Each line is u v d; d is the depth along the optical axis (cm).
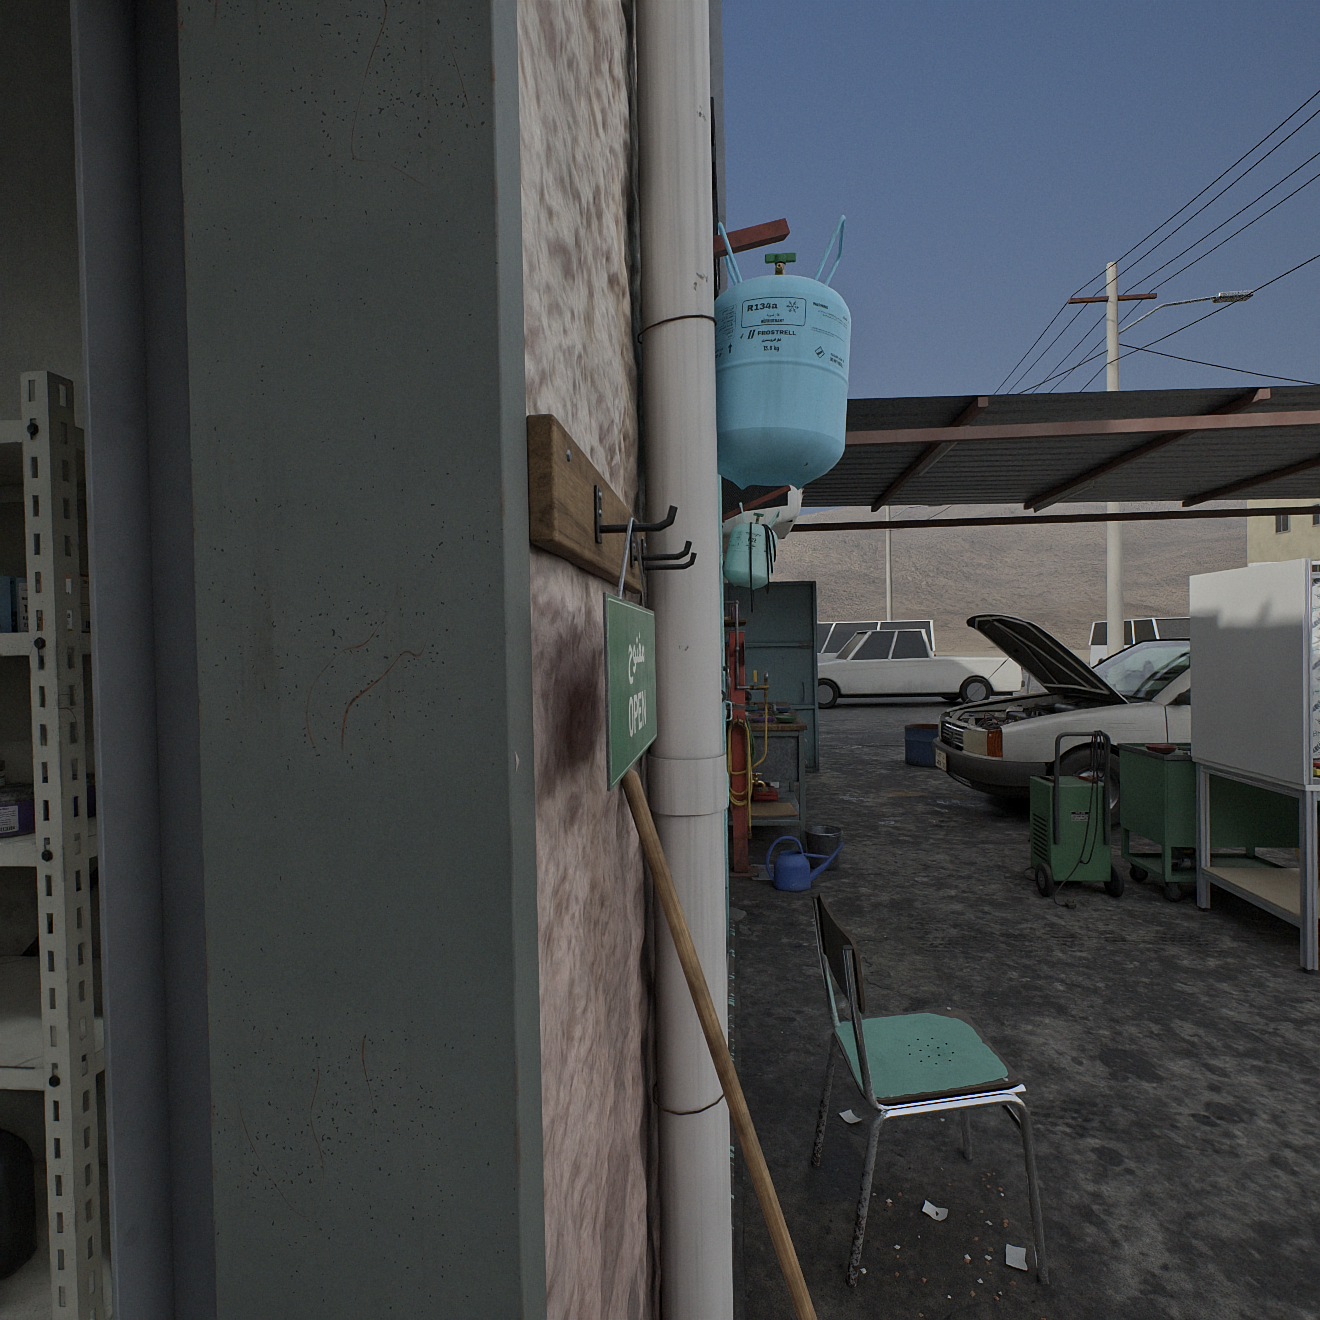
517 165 49.3
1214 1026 264.9
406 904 46.1
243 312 46.4
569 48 70.0
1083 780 410.5
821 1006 285.5
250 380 46.5
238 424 46.6
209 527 46.9
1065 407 478.1
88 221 48.8
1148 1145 203.3
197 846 53.7
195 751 53.6
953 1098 163.1
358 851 46.4
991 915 375.8
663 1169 108.9
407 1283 46.6
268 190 46.2
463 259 45.1
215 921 47.4
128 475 51.7
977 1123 214.3
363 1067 46.6
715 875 107.2
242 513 46.7
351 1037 46.6
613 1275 80.7
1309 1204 181.6
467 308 45.1
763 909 390.6
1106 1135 207.9
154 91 53.0
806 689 803.3
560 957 60.8
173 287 53.1
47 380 94.7
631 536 86.7
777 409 109.6
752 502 364.9
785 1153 203.3
